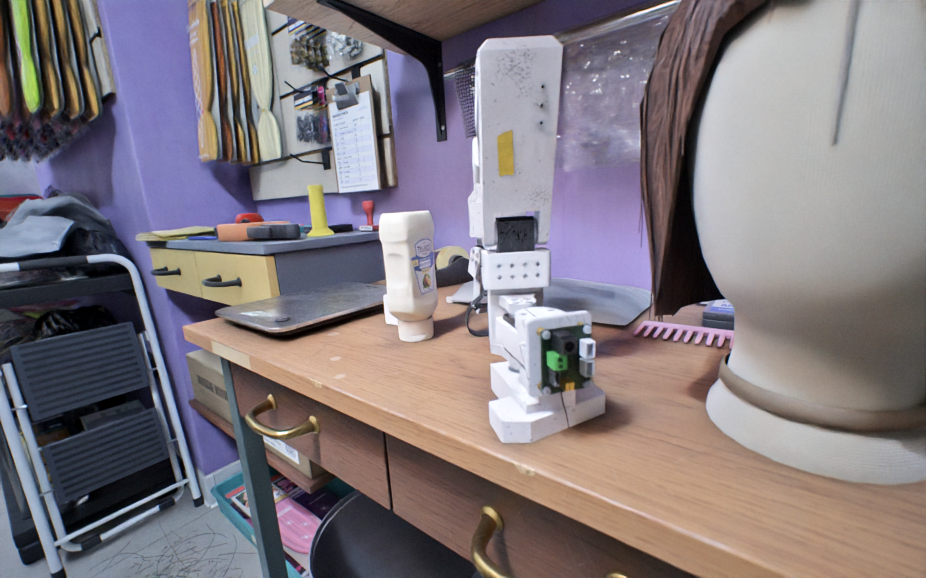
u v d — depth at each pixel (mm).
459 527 330
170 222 1194
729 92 192
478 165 375
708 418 272
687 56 210
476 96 305
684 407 288
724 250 210
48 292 1135
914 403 210
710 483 212
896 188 152
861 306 174
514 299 315
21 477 1059
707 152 208
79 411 1653
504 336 303
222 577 1088
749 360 248
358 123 906
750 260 195
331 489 1387
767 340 232
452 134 812
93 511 1259
